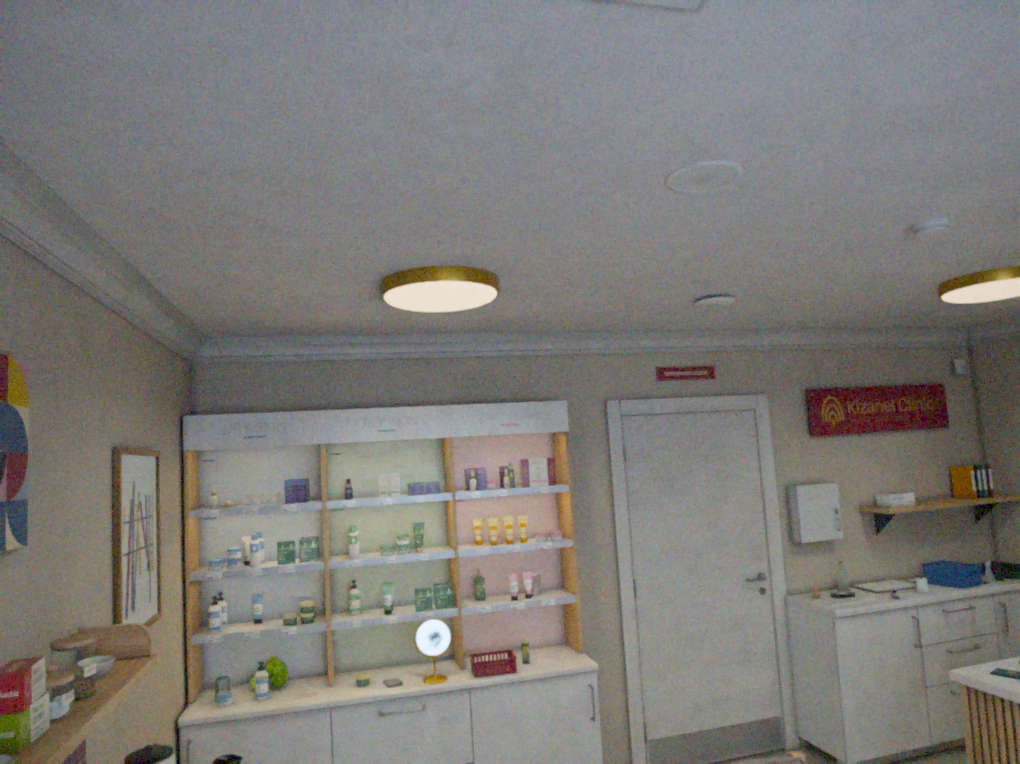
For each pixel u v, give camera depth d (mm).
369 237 2054
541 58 1177
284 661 3340
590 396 3915
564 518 3649
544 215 1957
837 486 4120
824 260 2624
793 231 2237
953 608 3800
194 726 2851
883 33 1151
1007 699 2346
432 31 1083
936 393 4458
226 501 3231
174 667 2875
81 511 1938
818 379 4294
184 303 2692
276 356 3514
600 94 1308
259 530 3386
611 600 3801
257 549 3201
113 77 1145
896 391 4382
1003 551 4409
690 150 1580
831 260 2629
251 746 2894
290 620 3188
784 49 1187
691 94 1326
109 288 2173
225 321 3056
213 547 3326
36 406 1674
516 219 1977
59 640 1573
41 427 1698
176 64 1123
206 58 1113
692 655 3871
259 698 3031
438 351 3717
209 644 3270
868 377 4387
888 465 4344
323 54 1125
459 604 3357
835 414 4250
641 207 1938
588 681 3275
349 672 3383
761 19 1098
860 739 3563
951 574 3947
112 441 2224
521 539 3532
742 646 3950
